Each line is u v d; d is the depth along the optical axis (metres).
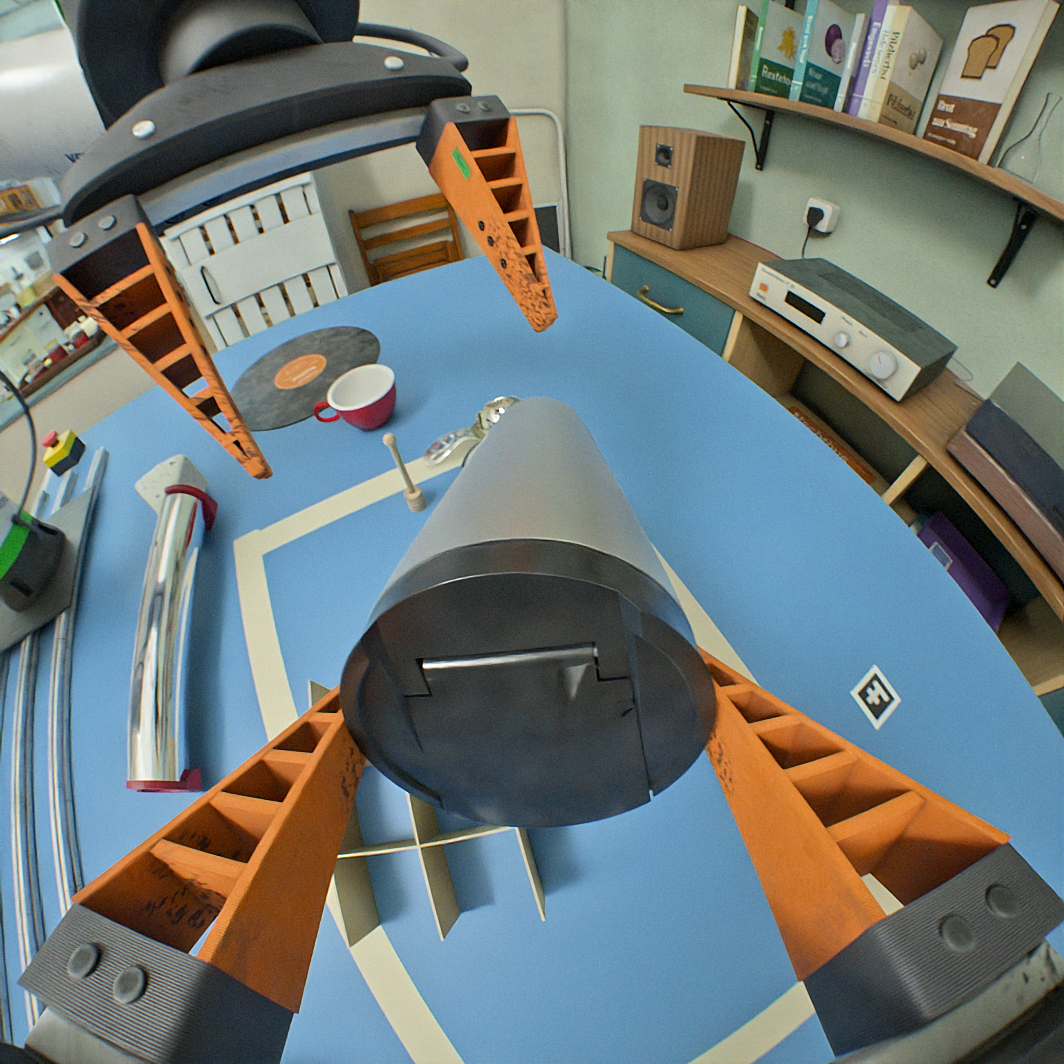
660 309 0.855
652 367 0.588
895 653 0.331
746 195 0.887
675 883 0.245
